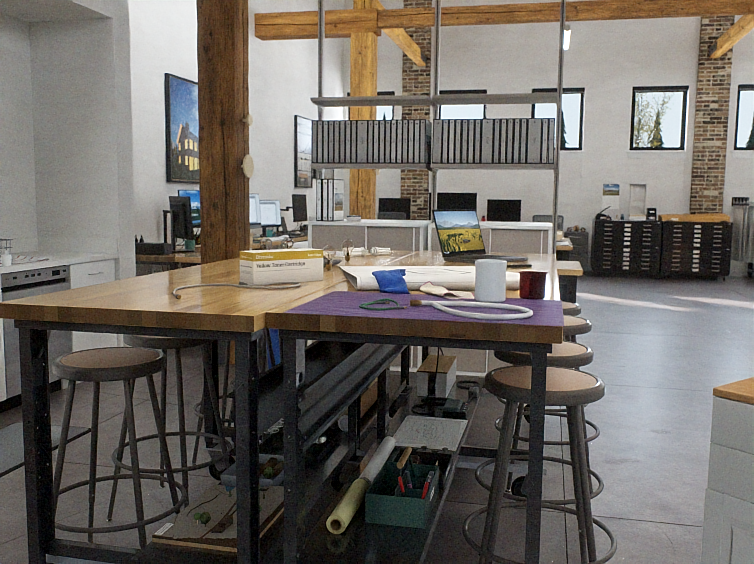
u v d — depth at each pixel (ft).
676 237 41.809
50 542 7.240
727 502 6.380
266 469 8.686
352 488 8.132
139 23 23.094
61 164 17.323
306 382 8.440
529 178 43.880
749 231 39.998
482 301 7.137
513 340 5.983
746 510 6.252
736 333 23.743
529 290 7.312
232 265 10.640
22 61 16.957
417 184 45.070
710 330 24.235
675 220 40.010
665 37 41.426
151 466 11.515
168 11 24.789
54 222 17.530
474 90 44.029
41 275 14.752
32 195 17.451
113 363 7.765
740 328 24.687
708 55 40.746
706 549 6.557
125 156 17.314
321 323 6.327
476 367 16.534
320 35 17.553
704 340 22.484
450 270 9.656
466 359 16.564
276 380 7.488
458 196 30.115
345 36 31.695
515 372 7.582
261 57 32.776
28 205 17.330
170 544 7.199
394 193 45.760
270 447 9.979
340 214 17.544
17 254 16.459
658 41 41.527
